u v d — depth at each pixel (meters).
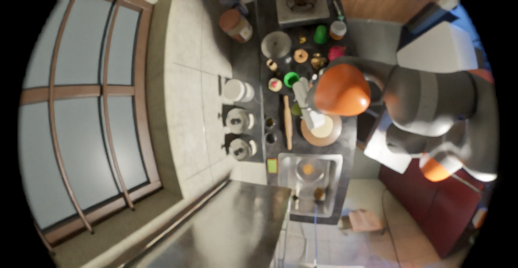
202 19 0.307
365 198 1.051
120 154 0.231
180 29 0.246
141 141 0.271
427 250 0.270
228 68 0.472
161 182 0.321
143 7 0.197
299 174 1.052
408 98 0.145
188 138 0.311
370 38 1.054
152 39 0.241
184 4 0.233
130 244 0.136
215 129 0.417
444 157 0.181
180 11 0.229
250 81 0.472
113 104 0.211
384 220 0.709
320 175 0.987
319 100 0.312
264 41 0.713
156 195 0.289
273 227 0.250
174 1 0.203
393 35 0.909
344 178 0.753
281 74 0.784
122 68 0.217
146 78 0.270
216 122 0.421
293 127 0.823
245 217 0.286
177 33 0.241
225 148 0.472
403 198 0.752
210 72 0.378
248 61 0.460
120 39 0.189
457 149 0.109
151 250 0.160
